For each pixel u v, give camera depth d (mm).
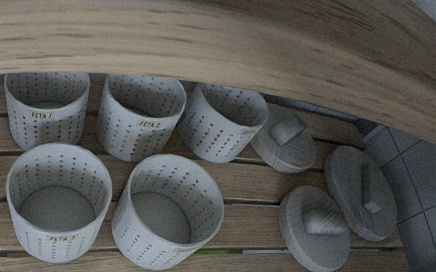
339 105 55
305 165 420
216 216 328
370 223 391
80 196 415
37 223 403
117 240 390
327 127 482
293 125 418
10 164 434
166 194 413
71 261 392
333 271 390
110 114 378
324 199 401
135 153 416
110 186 317
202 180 343
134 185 387
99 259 393
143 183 395
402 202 481
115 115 371
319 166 450
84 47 50
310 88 53
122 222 354
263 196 426
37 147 331
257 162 454
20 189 378
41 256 377
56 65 55
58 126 379
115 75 389
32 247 362
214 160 436
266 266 392
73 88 420
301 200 399
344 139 475
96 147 444
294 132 413
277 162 427
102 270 389
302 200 399
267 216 416
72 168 375
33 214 407
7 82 375
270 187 431
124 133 386
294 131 414
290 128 415
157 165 355
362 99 51
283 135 411
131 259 388
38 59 53
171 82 380
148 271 389
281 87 54
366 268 392
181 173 360
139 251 355
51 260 383
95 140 448
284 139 413
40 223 403
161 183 395
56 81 425
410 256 466
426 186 411
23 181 371
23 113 364
